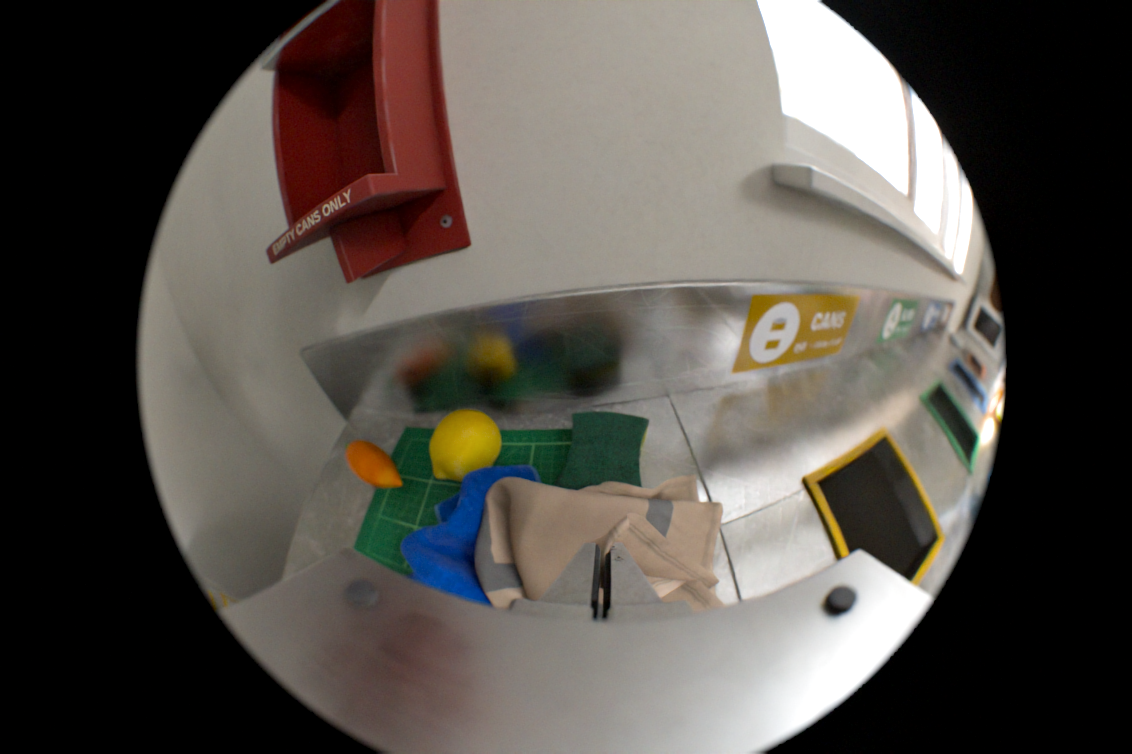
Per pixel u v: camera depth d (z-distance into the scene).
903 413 0.156
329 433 0.332
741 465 0.194
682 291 0.205
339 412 0.275
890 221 0.105
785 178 0.133
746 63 0.082
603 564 0.069
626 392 0.271
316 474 0.458
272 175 0.093
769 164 0.142
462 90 0.109
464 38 0.077
